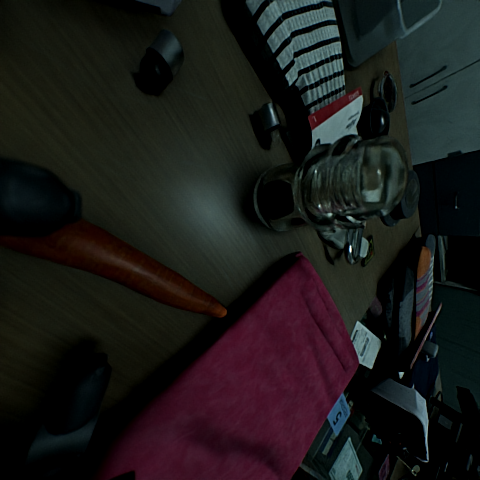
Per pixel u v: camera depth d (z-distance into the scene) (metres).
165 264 0.117
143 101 0.101
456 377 1.004
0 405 0.085
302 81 0.132
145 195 0.106
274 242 0.163
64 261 0.076
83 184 0.092
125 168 0.100
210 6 0.113
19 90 0.078
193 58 0.112
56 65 0.083
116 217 0.100
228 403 0.130
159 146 0.107
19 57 0.077
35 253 0.071
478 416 0.478
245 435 0.141
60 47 0.083
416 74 0.821
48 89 0.082
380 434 0.273
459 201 0.995
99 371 0.076
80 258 0.077
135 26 0.096
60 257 0.074
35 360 0.090
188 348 0.131
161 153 0.108
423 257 0.291
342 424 0.274
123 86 0.096
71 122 0.087
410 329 0.310
